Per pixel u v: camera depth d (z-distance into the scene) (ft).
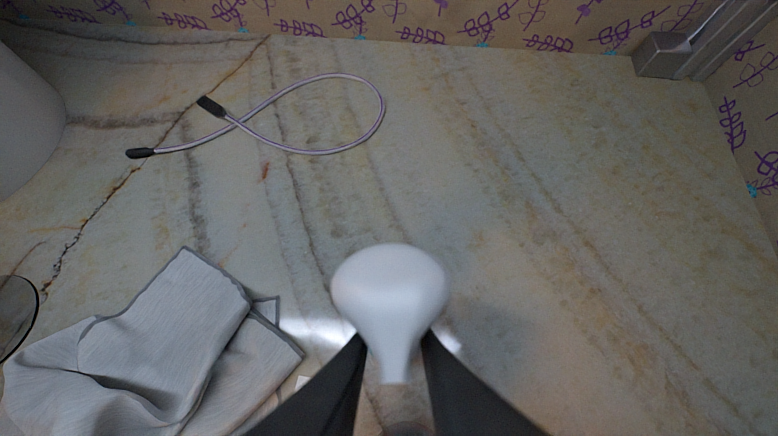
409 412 0.760
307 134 1.127
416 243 0.945
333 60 1.289
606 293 0.875
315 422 0.261
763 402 0.760
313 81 1.239
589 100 1.179
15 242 0.962
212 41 1.348
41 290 0.898
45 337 0.844
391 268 0.329
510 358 0.808
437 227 0.966
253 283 0.899
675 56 1.133
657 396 0.768
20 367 0.716
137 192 1.033
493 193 1.015
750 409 0.754
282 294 0.885
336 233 0.962
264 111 1.176
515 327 0.840
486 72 1.248
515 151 1.084
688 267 0.904
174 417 0.689
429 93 1.204
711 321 0.840
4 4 1.374
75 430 0.591
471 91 1.206
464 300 0.872
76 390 0.652
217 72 1.267
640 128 1.120
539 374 0.792
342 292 0.325
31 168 1.051
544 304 0.864
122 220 0.990
